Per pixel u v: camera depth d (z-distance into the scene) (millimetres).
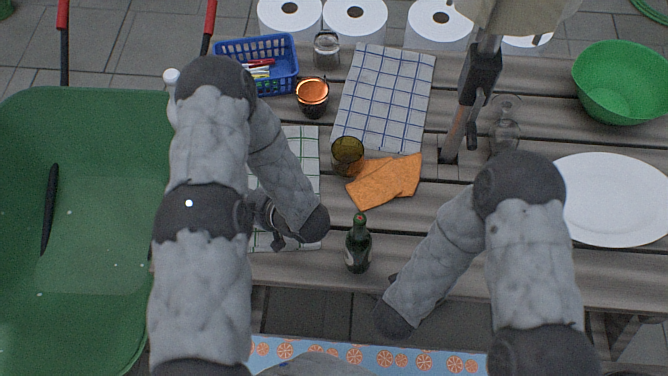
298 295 1833
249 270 540
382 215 1176
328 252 1131
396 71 1375
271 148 742
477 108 979
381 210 1182
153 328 490
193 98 603
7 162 1504
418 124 1293
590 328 1390
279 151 757
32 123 1570
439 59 1405
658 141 1284
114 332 1329
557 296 487
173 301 480
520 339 478
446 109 1323
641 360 1739
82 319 1383
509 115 1317
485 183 564
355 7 1556
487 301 1105
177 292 482
